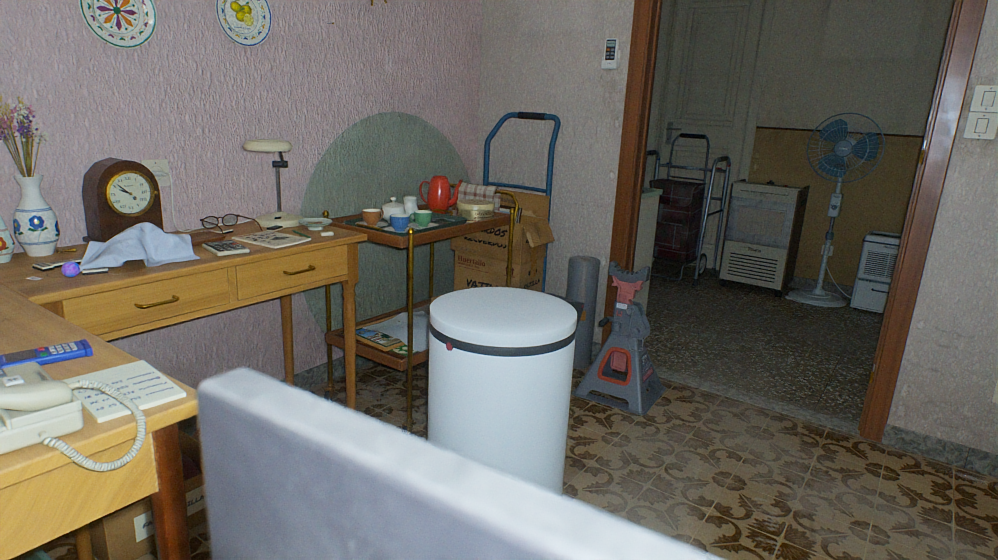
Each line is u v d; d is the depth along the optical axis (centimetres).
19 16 153.6
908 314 216.7
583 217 285.3
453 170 301.0
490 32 295.1
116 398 76.8
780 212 396.6
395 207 226.4
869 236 377.6
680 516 183.1
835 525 182.4
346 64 237.1
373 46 246.0
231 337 219.4
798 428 238.1
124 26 172.2
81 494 75.6
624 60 259.7
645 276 243.8
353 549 23.3
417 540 21.3
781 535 176.9
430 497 20.6
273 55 211.5
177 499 85.6
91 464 71.5
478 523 19.6
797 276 432.1
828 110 402.3
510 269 251.5
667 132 472.0
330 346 236.3
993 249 200.6
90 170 168.3
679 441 224.7
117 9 170.1
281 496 25.2
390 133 262.5
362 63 243.2
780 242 397.1
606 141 271.5
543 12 277.1
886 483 204.7
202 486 168.4
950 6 356.8
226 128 202.9
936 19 361.5
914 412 222.7
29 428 69.4
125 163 168.2
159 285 151.8
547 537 18.6
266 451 25.2
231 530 28.0
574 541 18.4
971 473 213.0
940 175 203.9
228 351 219.5
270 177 219.7
